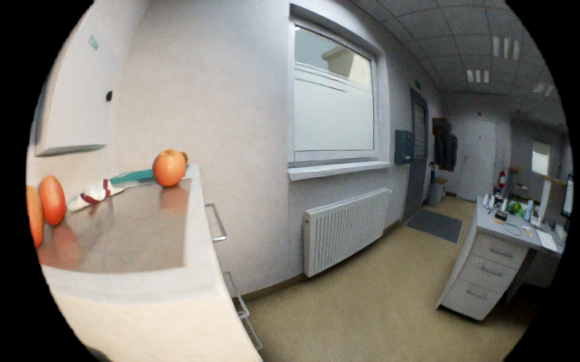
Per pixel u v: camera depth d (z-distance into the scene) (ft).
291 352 2.056
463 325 1.469
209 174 2.531
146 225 0.431
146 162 1.900
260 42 2.451
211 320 0.237
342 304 3.292
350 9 3.376
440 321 1.968
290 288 3.910
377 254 5.160
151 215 0.512
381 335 2.212
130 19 0.664
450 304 2.090
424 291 3.095
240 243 3.037
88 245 0.201
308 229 3.570
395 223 6.841
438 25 2.930
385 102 5.091
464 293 1.862
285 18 2.533
